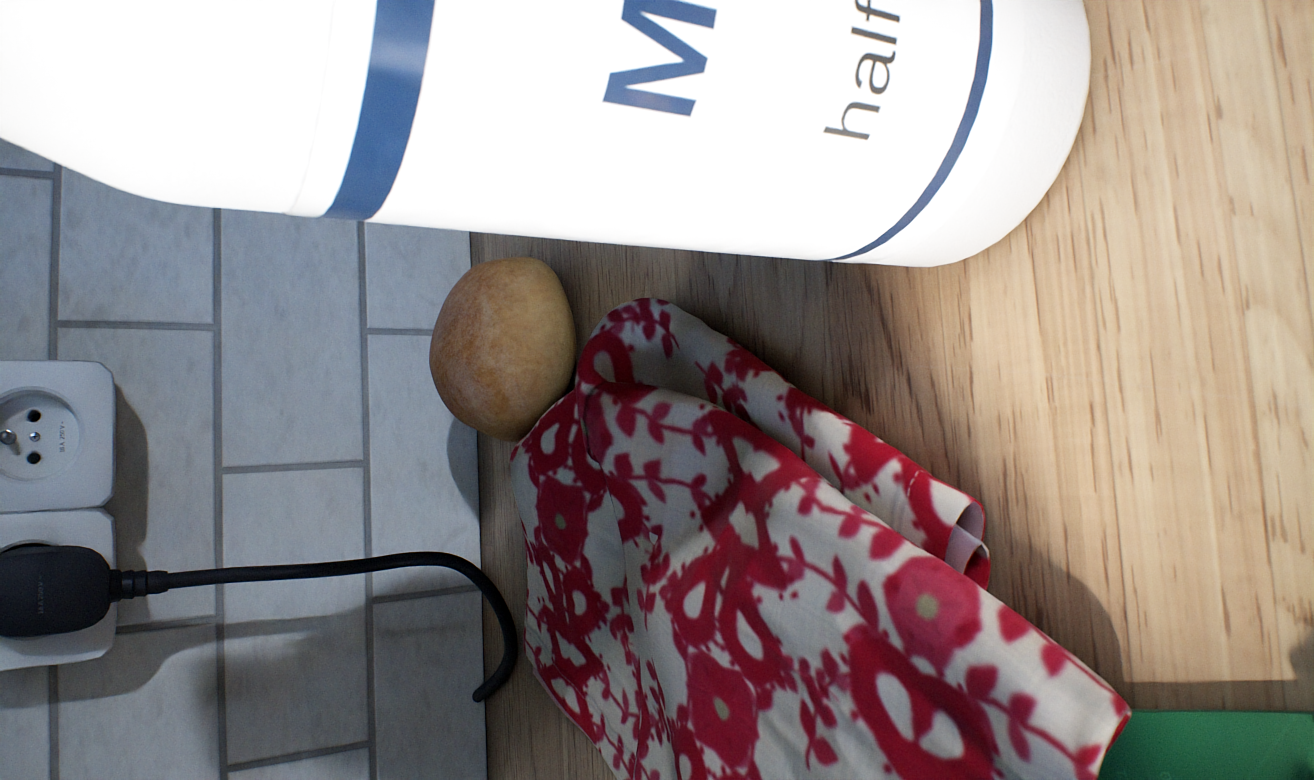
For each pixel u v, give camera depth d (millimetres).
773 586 260
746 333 303
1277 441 161
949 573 210
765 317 294
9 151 436
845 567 234
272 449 481
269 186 138
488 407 403
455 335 406
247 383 479
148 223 464
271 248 493
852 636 234
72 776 418
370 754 487
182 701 446
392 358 518
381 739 491
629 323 333
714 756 298
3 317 427
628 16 137
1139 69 184
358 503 499
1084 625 195
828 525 239
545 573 411
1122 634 187
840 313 263
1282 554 160
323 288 504
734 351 292
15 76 115
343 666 486
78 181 450
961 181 186
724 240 184
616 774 378
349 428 502
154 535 449
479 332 397
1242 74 166
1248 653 165
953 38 169
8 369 384
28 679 415
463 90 132
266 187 138
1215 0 170
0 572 354
